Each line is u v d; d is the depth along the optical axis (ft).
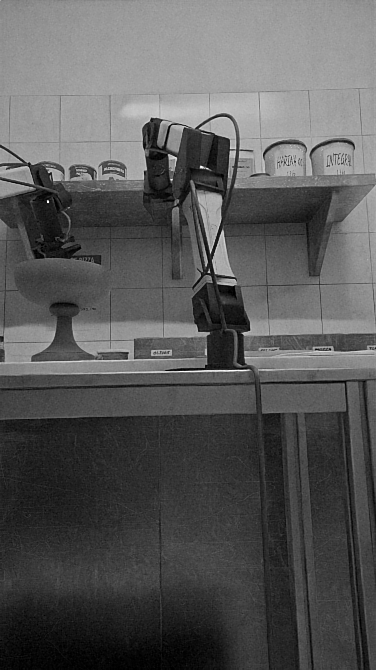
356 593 1.721
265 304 5.443
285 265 5.510
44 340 5.389
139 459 3.068
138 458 3.069
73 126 5.770
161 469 3.133
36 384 1.737
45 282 3.353
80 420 3.105
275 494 3.108
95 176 5.145
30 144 5.737
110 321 5.422
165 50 5.912
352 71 5.861
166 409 1.736
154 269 5.508
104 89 5.839
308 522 2.697
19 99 5.822
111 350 4.809
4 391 1.739
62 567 2.975
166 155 3.419
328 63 5.878
